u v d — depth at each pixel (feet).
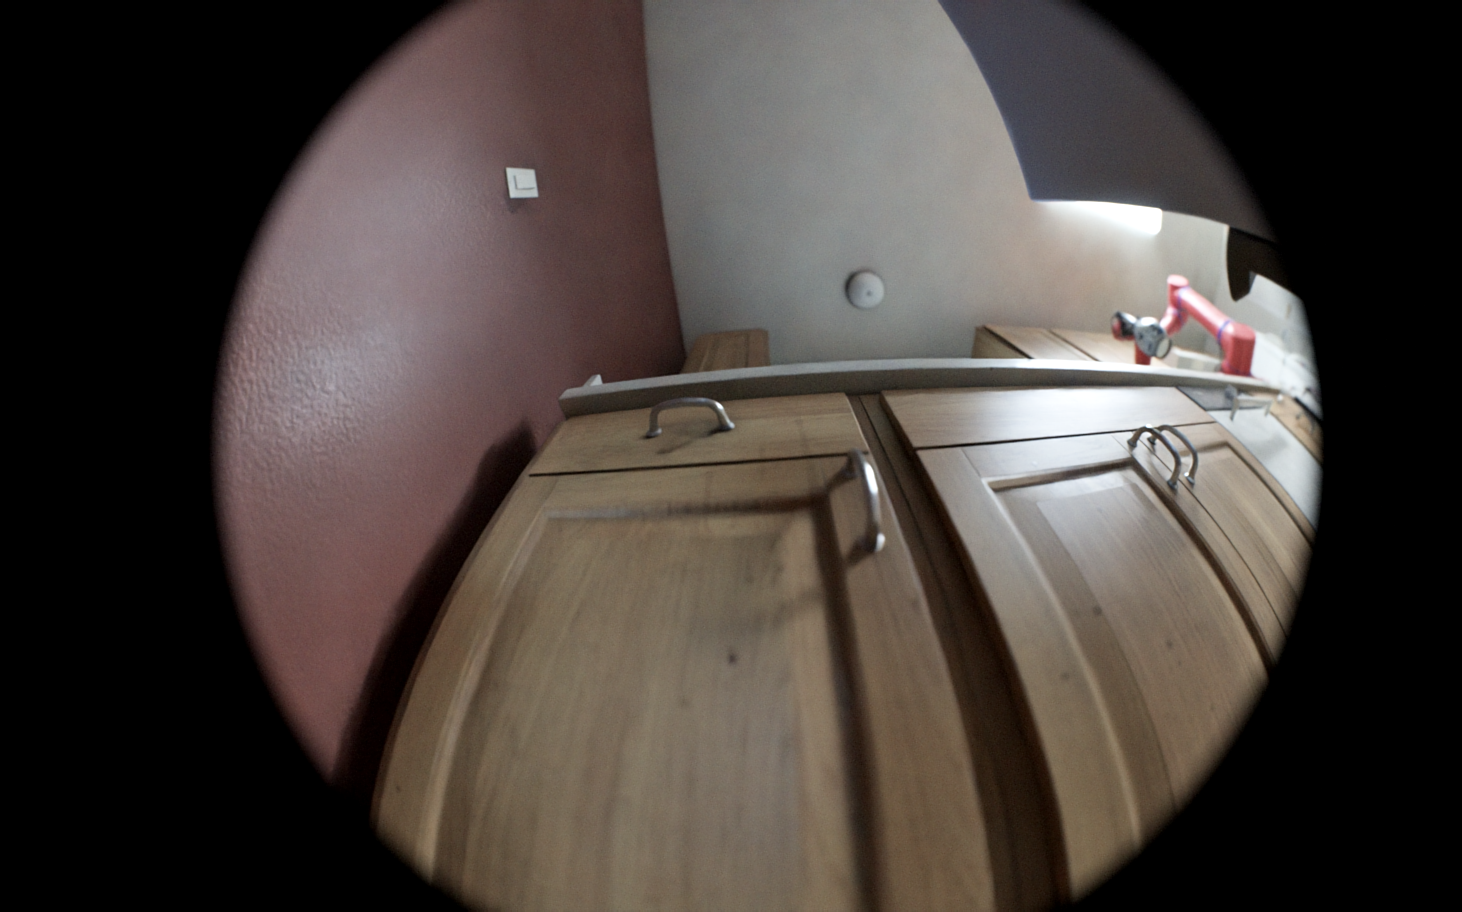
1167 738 0.310
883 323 6.656
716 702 0.664
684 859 0.373
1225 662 0.345
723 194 5.258
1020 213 5.146
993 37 0.540
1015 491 1.114
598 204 3.019
